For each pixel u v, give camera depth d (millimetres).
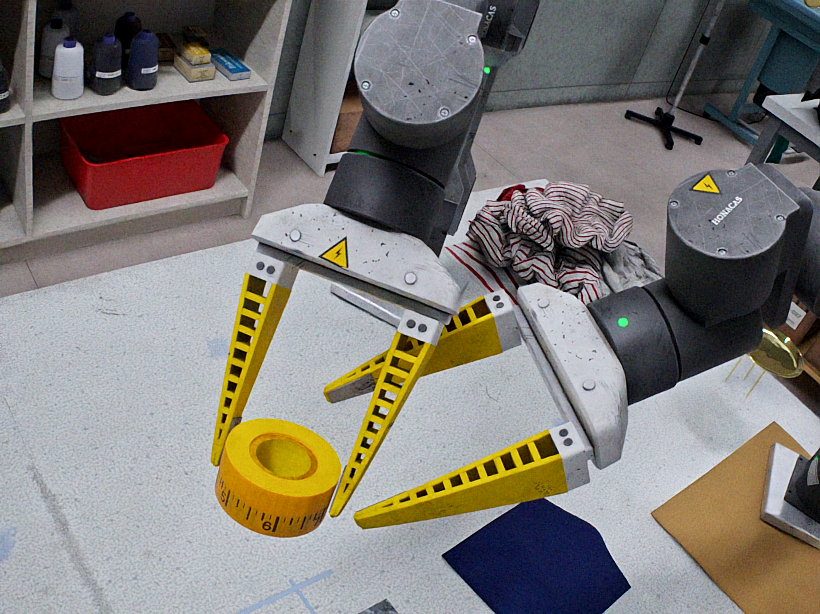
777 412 1046
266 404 820
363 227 407
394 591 695
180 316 880
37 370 763
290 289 441
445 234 931
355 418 840
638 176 3380
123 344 824
